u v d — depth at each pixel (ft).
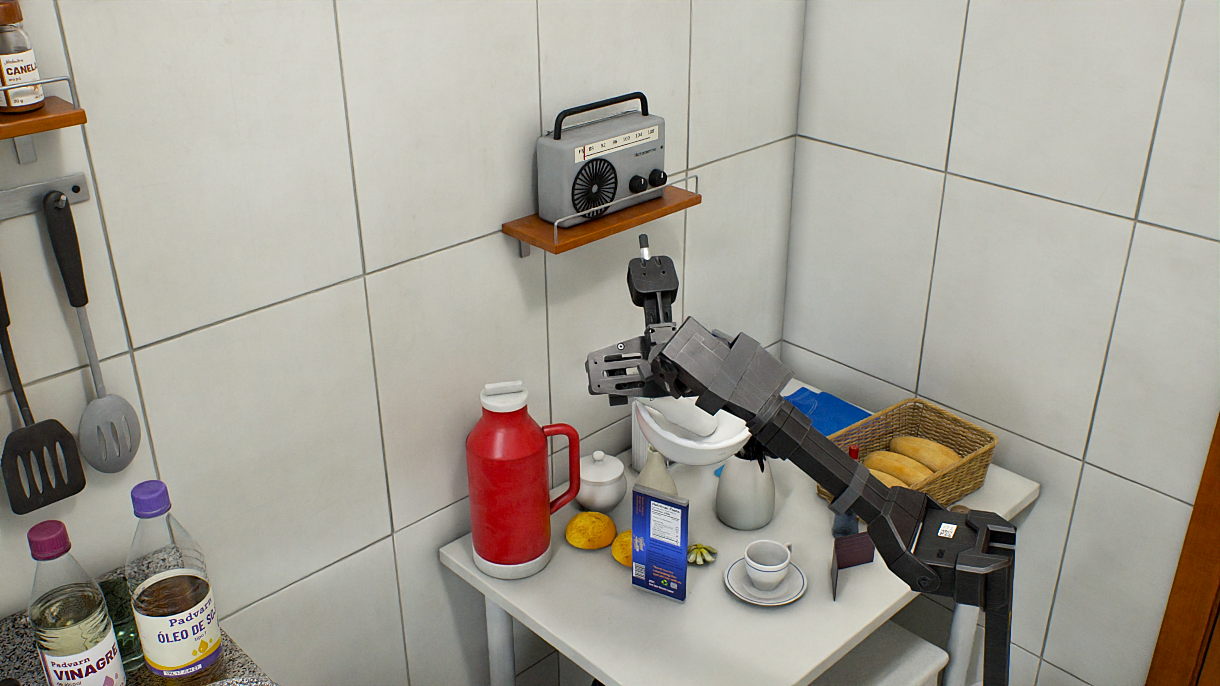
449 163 4.840
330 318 4.669
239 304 4.354
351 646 5.354
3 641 4.045
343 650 5.326
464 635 5.898
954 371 6.231
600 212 5.183
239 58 4.037
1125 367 5.499
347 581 5.204
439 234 4.927
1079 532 5.975
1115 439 5.656
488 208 5.075
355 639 5.358
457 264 5.057
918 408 6.193
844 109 6.218
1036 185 5.539
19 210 3.669
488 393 5.017
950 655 6.470
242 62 4.050
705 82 5.822
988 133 5.638
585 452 6.108
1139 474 5.621
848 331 6.690
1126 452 5.635
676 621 5.022
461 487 5.528
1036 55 5.334
